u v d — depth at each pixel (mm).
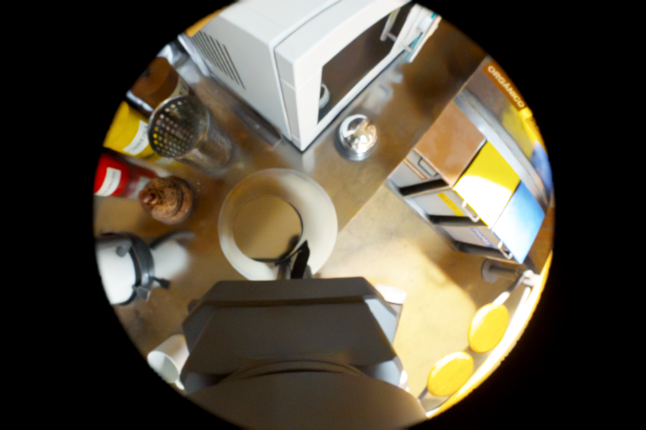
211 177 429
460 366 931
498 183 842
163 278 415
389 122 461
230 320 85
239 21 173
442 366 922
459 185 826
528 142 742
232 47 229
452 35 485
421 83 470
